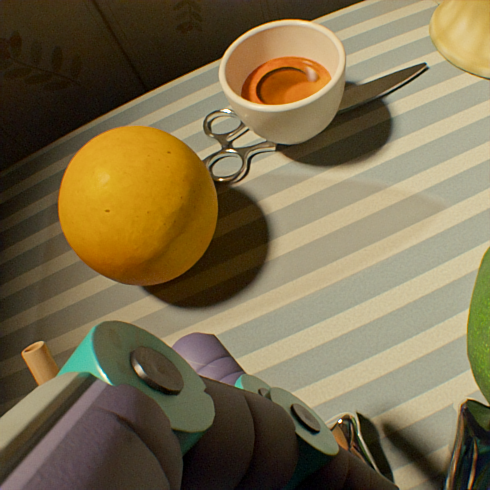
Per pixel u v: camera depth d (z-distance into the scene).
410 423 0.159
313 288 0.192
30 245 0.239
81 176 0.152
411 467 0.152
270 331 0.188
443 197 0.195
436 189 0.197
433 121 0.213
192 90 0.260
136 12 0.295
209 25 0.330
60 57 0.301
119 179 0.148
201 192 0.166
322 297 0.189
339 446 0.056
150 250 0.156
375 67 0.236
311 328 0.185
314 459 0.050
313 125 0.188
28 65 0.295
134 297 0.210
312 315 0.187
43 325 0.215
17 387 0.204
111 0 0.278
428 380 0.164
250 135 0.235
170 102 0.260
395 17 0.250
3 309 0.225
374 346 0.175
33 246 0.238
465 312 0.172
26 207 0.253
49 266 0.230
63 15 0.273
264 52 0.208
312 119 0.182
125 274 0.164
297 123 0.182
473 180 0.195
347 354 0.177
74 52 0.303
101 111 0.365
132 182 0.149
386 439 0.159
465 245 0.183
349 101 0.224
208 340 0.086
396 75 0.226
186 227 0.161
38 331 0.214
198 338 0.086
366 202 0.203
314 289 0.191
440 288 0.178
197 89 0.259
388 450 0.157
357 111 0.226
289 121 0.180
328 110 0.184
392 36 0.244
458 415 0.139
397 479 0.152
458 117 0.211
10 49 0.277
